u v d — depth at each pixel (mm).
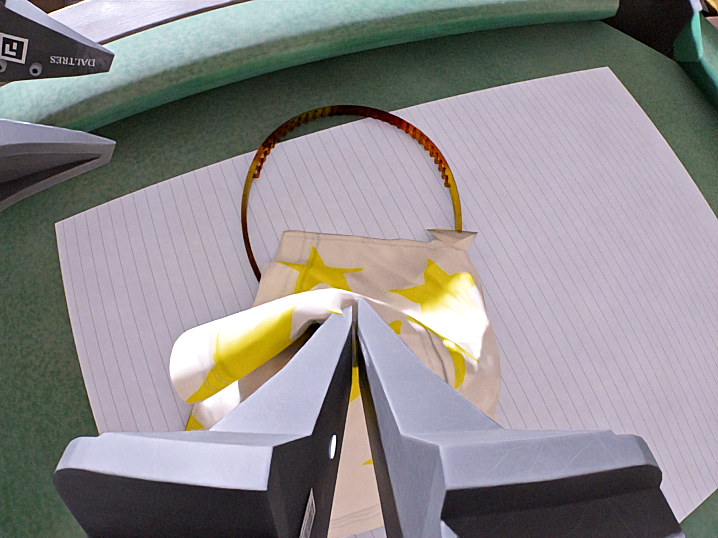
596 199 283
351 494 174
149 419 204
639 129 318
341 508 176
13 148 125
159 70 236
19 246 229
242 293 234
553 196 280
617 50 358
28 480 182
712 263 277
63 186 247
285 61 258
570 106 315
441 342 152
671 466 218
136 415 203
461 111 298
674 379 239
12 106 217
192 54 242
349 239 250
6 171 139
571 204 279
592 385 234
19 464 184
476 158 284
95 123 234
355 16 268
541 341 241
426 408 77
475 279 246
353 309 119
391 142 281
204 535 50
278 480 53
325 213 257
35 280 223
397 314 139
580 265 262
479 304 215
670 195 295
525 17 301
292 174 265
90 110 224
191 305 228
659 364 242
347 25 264
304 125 280
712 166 317
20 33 159
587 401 230
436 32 287
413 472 64
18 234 232
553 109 311
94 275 228
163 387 211
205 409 187
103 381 207
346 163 272
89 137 152
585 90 326
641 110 328
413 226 260
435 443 53
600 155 300
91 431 197
